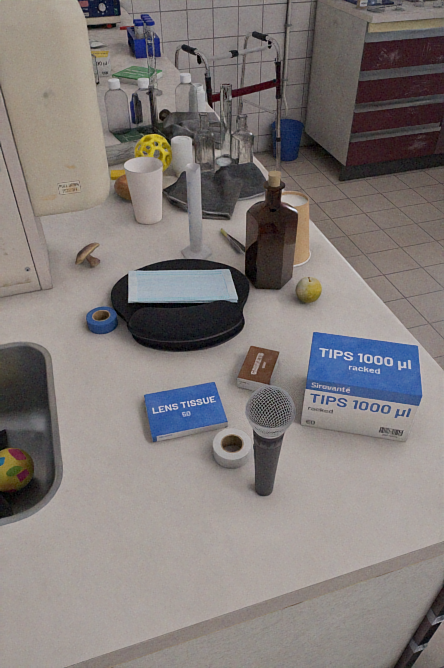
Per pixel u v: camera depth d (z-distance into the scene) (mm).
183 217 1120
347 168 3228
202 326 793
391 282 2475
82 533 589
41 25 692
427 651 1310
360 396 643
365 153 3141
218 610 527
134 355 803
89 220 1113
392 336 833
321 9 3074
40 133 774
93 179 844
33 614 525
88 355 804
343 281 944
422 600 832
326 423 687
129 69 1870
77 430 697
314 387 649
